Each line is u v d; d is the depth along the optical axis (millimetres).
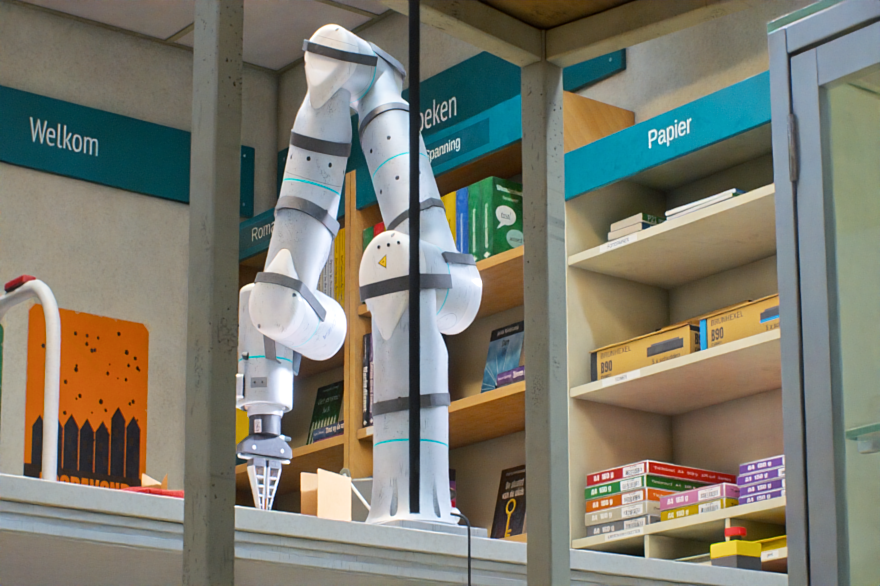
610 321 5211
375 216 6006
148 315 6518
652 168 5236
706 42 5377
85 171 6435
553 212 1668
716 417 5166
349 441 5844
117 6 6442
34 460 6183
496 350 5805
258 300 3665
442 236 3614
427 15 1600
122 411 6401
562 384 1646
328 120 3700
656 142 4928
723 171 5254
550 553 1607
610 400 5120
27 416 6193
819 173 1750
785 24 1800
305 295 3662
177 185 6640
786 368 1750
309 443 6420
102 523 3019
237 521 3149
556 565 1609
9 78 6341
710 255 5077
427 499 3426
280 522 3197
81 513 2999
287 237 3679
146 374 6476
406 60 6417
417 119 1234
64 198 6396
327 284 6067
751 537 4651
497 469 5807
